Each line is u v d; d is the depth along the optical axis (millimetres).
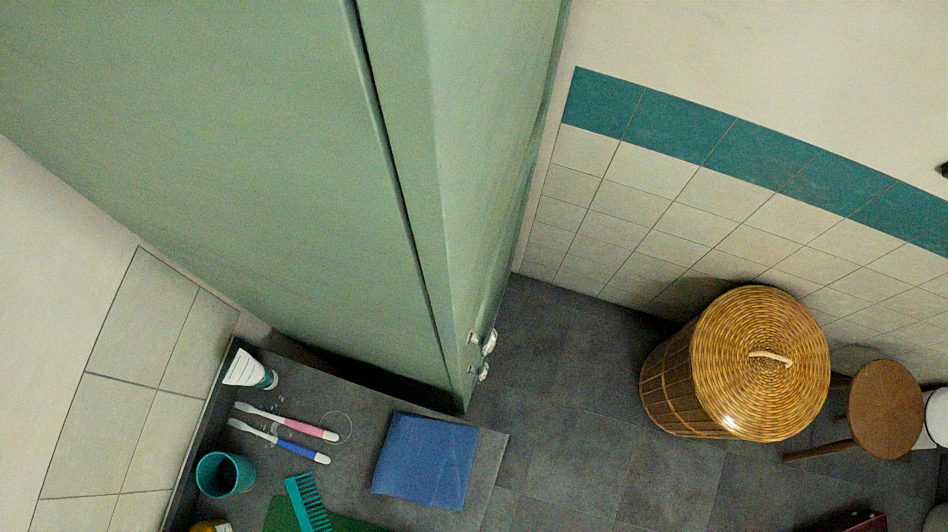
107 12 151
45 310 459
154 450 712
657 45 734
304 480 856
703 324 1256
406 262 307
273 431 888
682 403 1367
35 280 437
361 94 158
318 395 907
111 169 330
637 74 804
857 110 687
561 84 889
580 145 1036
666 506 1617
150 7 143
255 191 275
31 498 478
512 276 1857
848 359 1581
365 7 124
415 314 435
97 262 518
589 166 1094
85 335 525
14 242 402
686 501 1620
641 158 1006
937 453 1626
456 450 875
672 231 1227
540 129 846
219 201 315
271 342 1041
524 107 543
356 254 325
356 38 137
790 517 1589
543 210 1350
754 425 1174
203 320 766
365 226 271
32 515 482
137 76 189
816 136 773
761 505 1606
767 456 1655
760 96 746
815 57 638
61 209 449
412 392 1400
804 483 1621
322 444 881
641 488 1637
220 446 879
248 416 895
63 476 525
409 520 843
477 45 187
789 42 635
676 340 1429
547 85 753
